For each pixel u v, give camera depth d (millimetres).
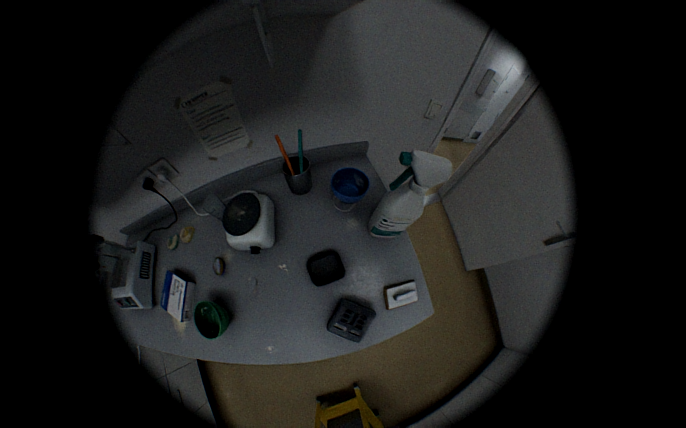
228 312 268
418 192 205
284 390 602
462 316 868
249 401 483
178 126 192
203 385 421
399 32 146
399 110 371
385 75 256
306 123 358
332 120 371
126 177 173
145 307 177
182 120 187
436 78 253
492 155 672
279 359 222
